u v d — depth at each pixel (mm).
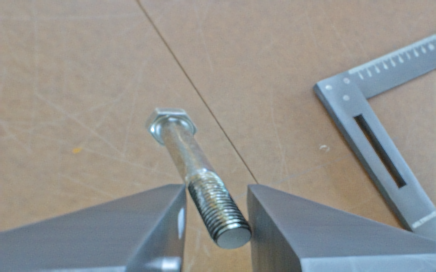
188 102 315
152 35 312
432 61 393
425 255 53
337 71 363
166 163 305
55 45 289
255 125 332
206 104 320
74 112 288
